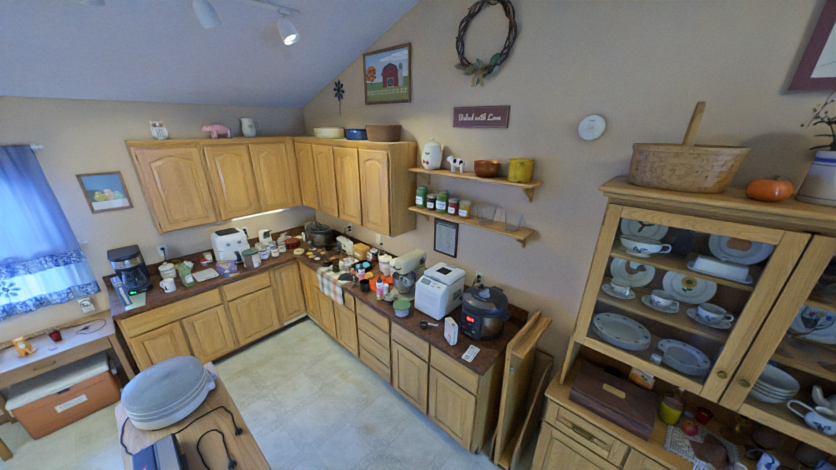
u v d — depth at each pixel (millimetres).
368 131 2374
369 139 2394
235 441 1363
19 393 2162
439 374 2025
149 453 1239
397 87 2352
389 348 2403
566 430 1659
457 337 1988
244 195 2922
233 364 2934
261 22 1861
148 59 1952
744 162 1216
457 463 2090
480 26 1790
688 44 1232
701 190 1125
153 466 1192
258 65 2336
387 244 3032
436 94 2135
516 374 1887
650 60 1323
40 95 2055
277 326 3251
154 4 1537
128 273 2410
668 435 1443
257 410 2467
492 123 1889
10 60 1678
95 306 2569
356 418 2404
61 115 2162
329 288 2786
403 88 2313
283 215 3604
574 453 1667
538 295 2023
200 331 2680
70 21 1517
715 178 1096
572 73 1537
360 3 1906
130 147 2256
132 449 1328
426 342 2035
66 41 1640
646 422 1401
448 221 2369
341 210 2851
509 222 1848
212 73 2293
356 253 3132
